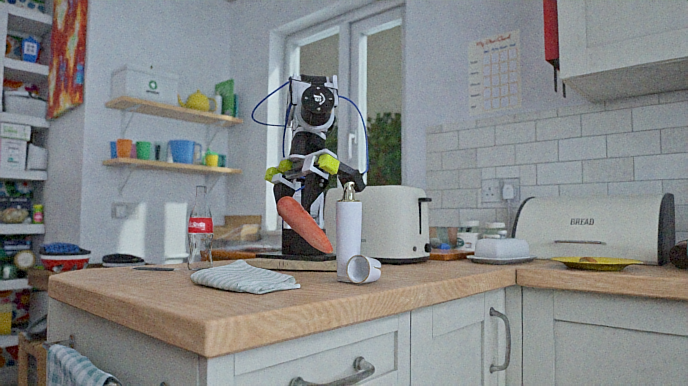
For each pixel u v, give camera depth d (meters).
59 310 0.849
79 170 2.316
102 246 2.347
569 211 1.295
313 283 0.774
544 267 1.065
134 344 0.635
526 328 1.070
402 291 0.726
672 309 0.882
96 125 2.344
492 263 1.138
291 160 0.831
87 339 0.751
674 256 1.031
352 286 0.742
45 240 2.644
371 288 0.721
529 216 1.357
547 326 1.039
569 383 1.008
